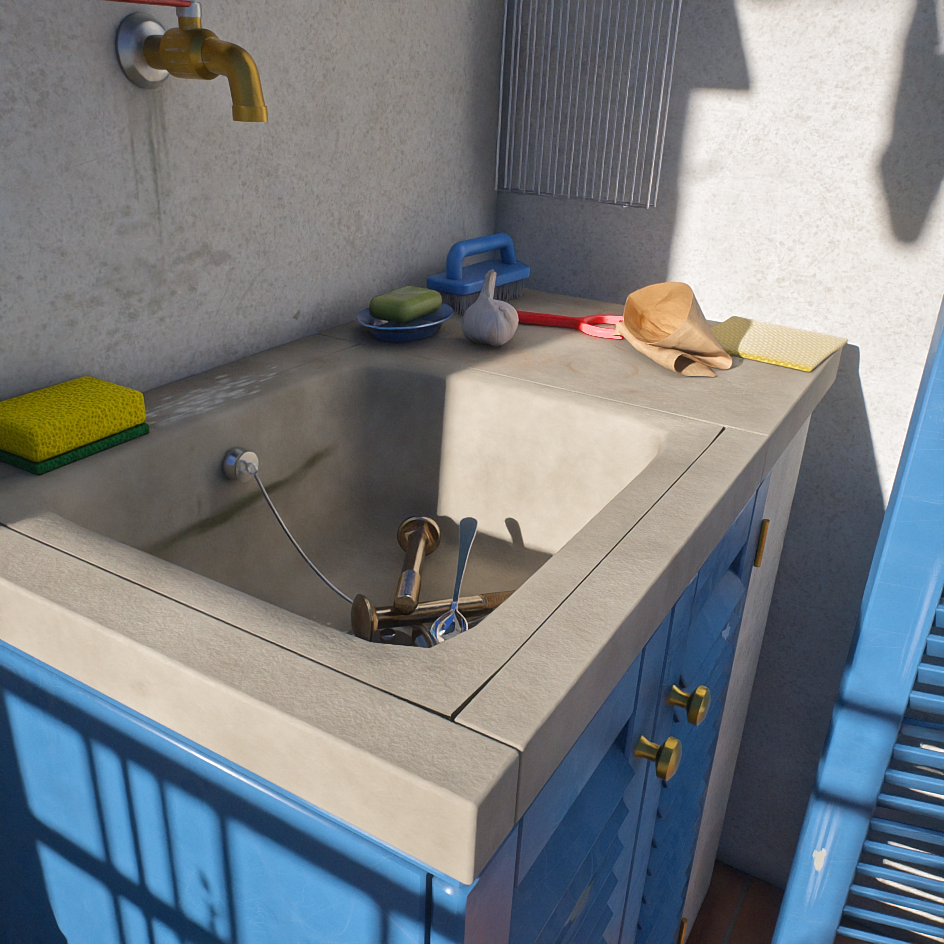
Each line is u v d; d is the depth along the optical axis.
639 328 0.938
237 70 0.625
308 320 0.919
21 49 0.596
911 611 0.860
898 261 0.971
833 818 0.978
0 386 0.643
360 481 0.887
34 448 0.592
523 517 0.829
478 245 1.027
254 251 0.828
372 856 0.412
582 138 1.069
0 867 0.652
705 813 1.075
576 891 0.555
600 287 1.158
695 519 0.582
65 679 0.508
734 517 0.674
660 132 1.052
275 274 0.860
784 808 1.288
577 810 0.551
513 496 0.828
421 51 0.971
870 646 0.886
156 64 0.663
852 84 0.936
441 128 1.040
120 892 0.563
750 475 0.689
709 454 0.681
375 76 0.915
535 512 0.820
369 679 0.419
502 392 0.803
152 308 0.743
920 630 0.865
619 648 0.479
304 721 0.391
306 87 0.834
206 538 0.728
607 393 0.797
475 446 0.833
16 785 0.588
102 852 0.557
